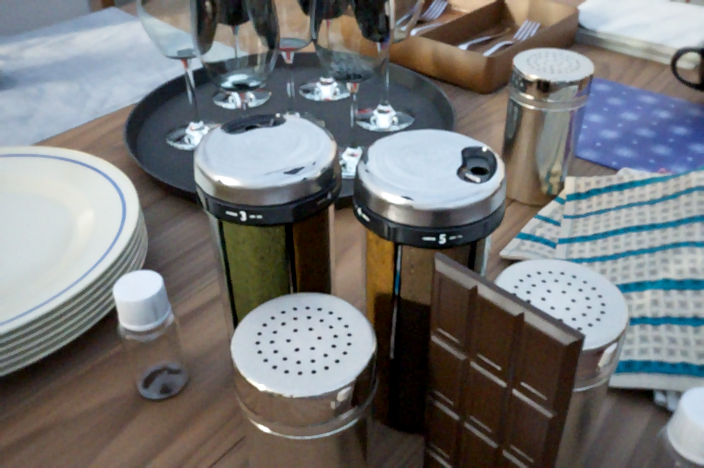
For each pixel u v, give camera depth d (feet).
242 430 1.420
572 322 1.074
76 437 1.409
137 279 1.380
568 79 1.839
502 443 1.044
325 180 1.170
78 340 1.637
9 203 1.901
